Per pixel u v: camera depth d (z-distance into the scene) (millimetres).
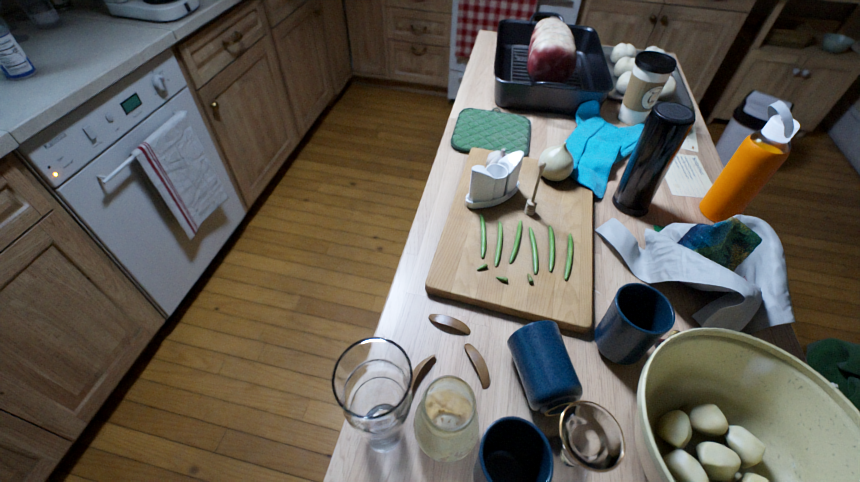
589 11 2245
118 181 1224
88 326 1208
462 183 796
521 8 2176
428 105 2810
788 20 2420
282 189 2194
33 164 993
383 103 2811
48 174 1026
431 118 2701
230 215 1784
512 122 962
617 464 391
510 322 615
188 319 1655
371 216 2076
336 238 1970
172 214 1442
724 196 732
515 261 668
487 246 689
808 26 2360
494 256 674
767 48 2354
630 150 897
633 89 931
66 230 1095
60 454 1189
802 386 458
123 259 1288
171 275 1501
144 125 1279
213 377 1498
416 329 603
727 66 2575
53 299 1094
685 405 513
